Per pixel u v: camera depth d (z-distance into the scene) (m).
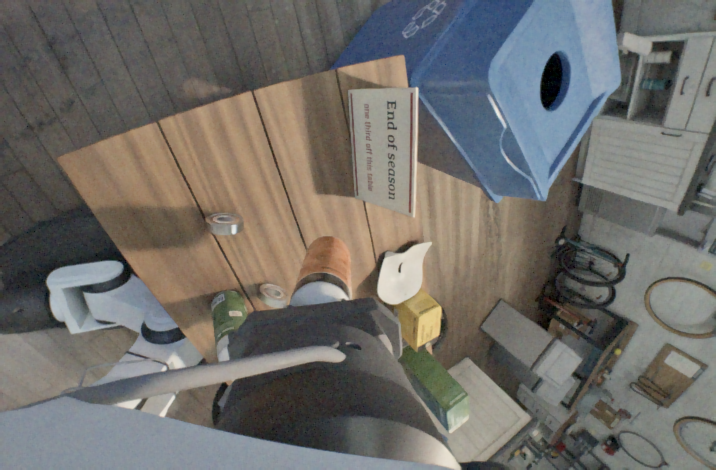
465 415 0.776
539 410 4.219
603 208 2.452
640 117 1.906
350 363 0.098
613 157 2.076
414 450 0.070
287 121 0.476
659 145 1.763
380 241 0.686
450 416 0.717
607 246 2.814
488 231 2.134
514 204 2.164
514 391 4.575
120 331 1.150
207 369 0.063
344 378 0.088
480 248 2.174
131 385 0.053
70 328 0.755
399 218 0.685
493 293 2.590
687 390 2.489
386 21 0.917
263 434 0.066
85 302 0.836
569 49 0.591
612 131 2.006
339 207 0.595
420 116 0.732
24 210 0.827
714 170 1.790
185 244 0.477
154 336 0.618
